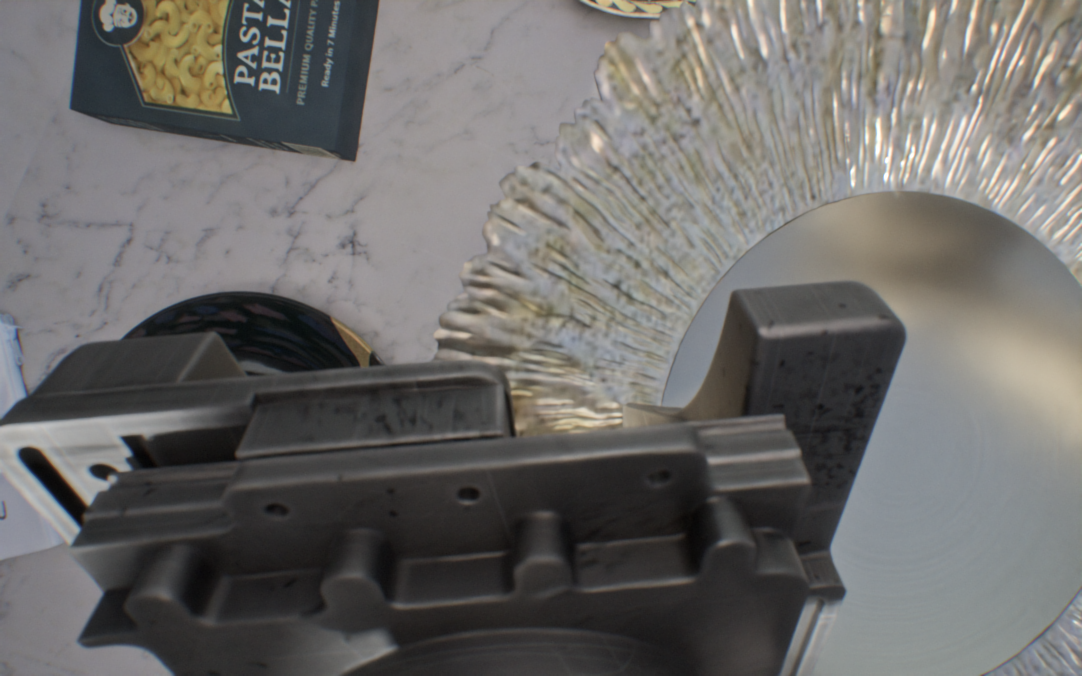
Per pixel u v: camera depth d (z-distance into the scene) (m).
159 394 0.072
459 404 0.071
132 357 0.080
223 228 0.456
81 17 0.421
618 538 0.071
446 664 0.069
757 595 0.070
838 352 0.081
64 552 0.476
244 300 0.434
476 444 0.064
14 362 0.465
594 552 0.071
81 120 0.461
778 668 0.082
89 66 0.422
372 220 0.447
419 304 0.447
